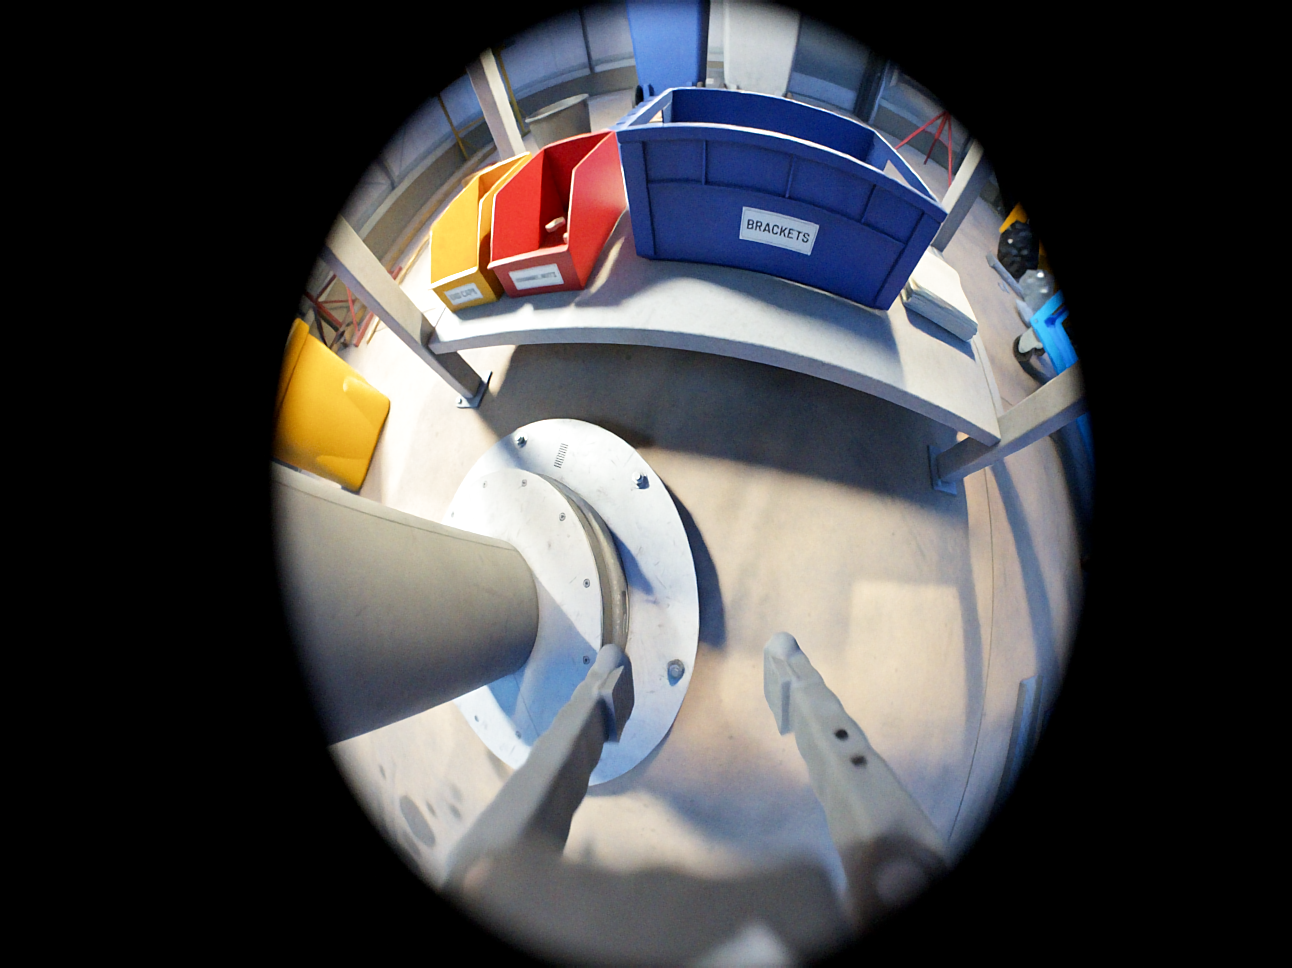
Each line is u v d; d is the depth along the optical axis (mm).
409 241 918
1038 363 521
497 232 264
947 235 330
